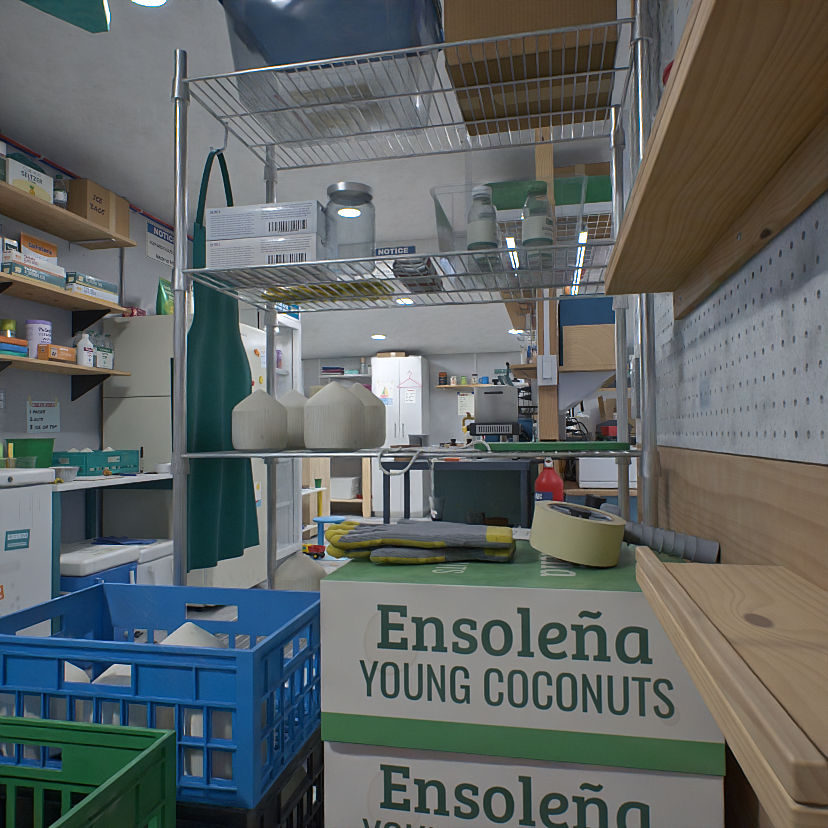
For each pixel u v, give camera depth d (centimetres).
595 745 62.2
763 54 35.4
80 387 347.1
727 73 37.2
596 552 70.9
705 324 80.6
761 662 31.5
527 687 63.6
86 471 312.2
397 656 66.3
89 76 260.1
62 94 273.6
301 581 142.2
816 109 41.5
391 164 347.5
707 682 30.0
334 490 802.7
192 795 79.7
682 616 35.8
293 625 90.6
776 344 55.2
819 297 46.6
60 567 265.1
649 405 106.6
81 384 347.0
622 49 245.0
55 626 258.5
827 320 44.9
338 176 363.0
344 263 120.4
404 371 747.5
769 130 44.3
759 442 60.2
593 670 62.5
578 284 137.7
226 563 363.7
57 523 260.4
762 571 51.9
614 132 149.0
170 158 337.5
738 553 67.6
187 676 80.3
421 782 66.4
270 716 83.7
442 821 65.9
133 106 284.0
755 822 63.1
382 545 79.2
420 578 68.2
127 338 364.9
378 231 462.0
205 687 79.7
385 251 486.3
